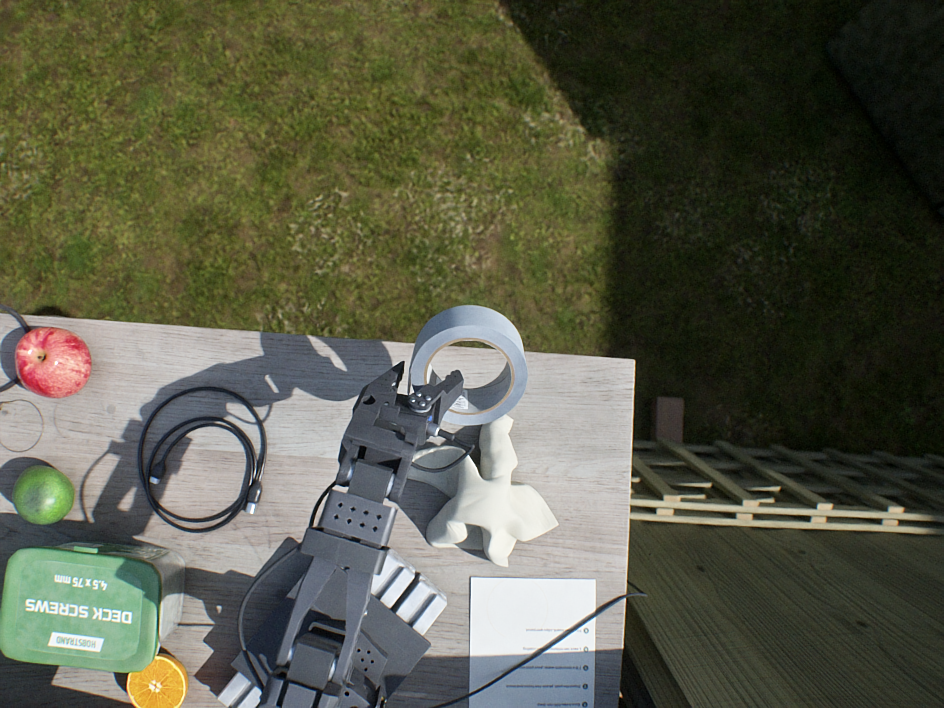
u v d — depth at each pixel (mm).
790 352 1614
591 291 1626
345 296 1611
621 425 730
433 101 1677
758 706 586
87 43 1683
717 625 740
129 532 710
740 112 1681
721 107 1686
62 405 725
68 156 1650
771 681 622
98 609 602
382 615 659
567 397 733
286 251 1628
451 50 1684
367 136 1664
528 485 710
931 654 712
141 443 717
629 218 1645
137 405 726
